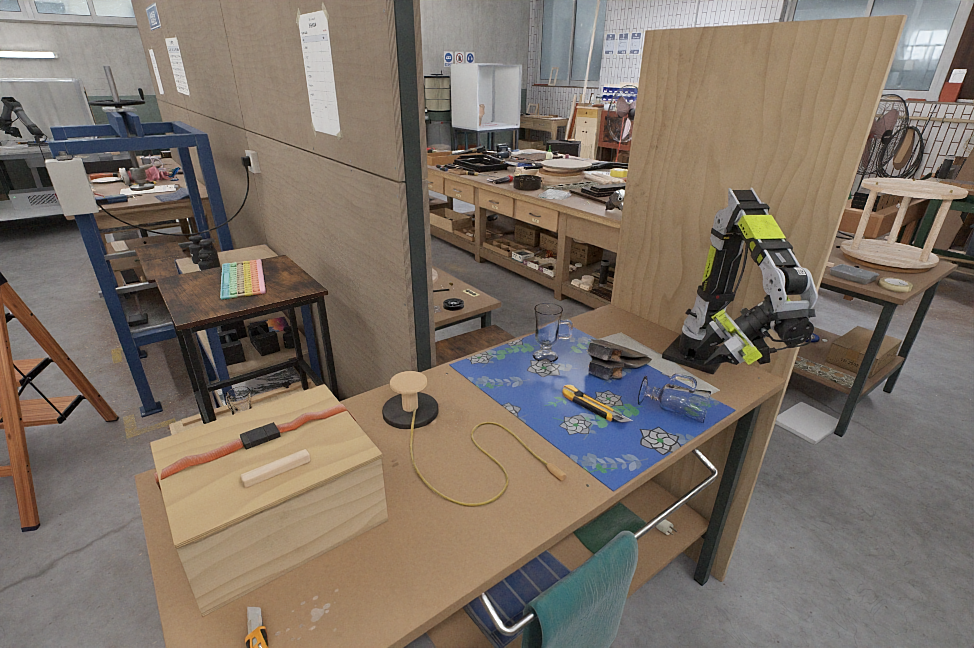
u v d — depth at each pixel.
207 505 0.727
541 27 9.067
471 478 1.000
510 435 1.119
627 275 1.665
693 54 1.301
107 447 2.264
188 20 2.492
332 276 1.765
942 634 1.542
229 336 2.073
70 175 1.920
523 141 9.512
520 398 1.240
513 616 1.305
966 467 2.197
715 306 1.320
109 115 2.320
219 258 2.195
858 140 1.071
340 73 1.287
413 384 1.138
